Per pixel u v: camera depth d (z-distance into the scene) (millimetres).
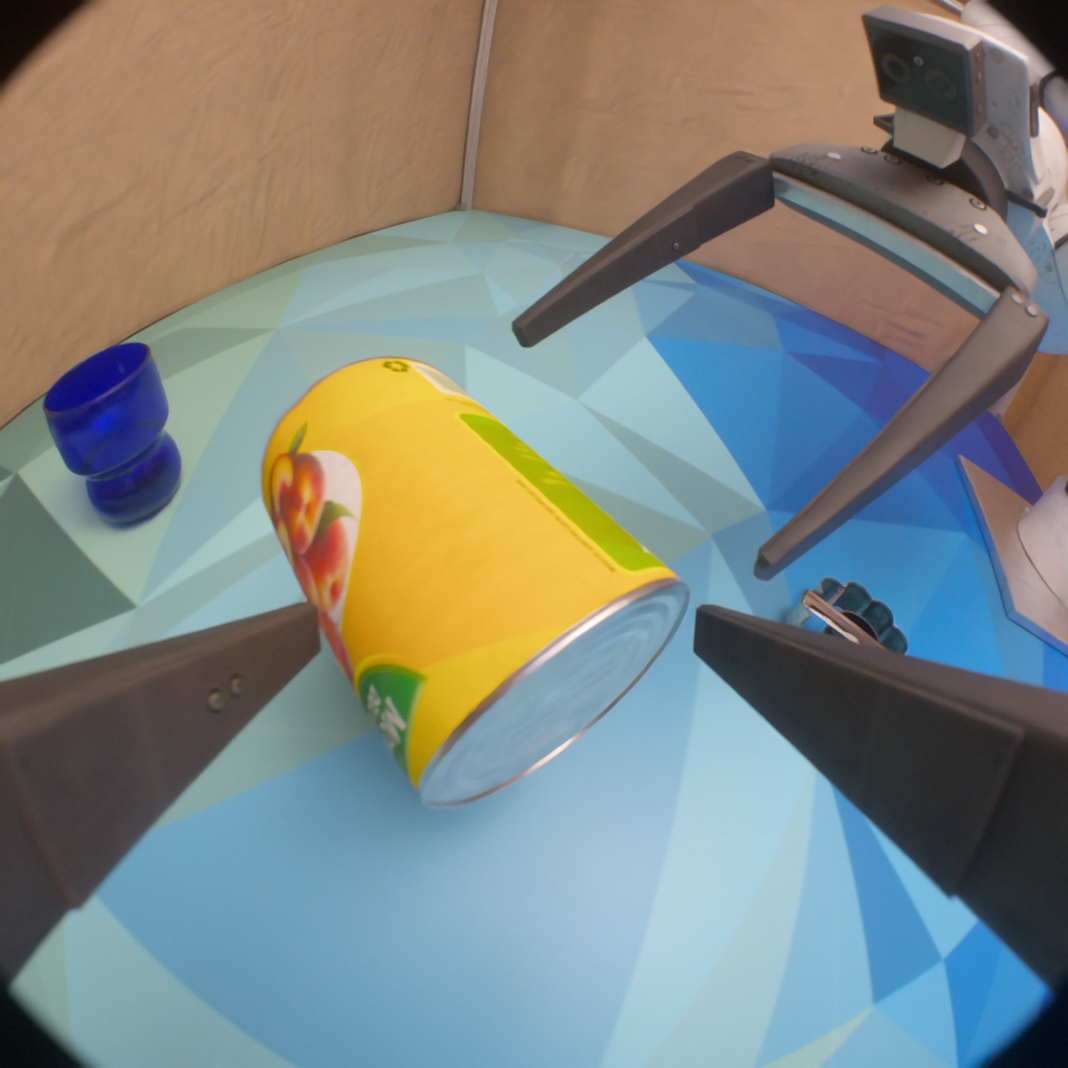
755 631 77
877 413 523
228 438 327
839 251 712
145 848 138
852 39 399
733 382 489
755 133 637
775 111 588
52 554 227
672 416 416
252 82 372
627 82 660
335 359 418
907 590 309
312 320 477
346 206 686
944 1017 92
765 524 335
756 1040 113
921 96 79
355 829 172
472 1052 111
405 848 170
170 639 55
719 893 167
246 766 179
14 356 293
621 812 192
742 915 159
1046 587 323
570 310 158
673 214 148
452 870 167
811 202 144
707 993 133
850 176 123
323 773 186
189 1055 74
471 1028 119
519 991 133
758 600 285
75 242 303
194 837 150
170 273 459
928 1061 72
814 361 597
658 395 439
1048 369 780
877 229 126
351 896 151
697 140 698
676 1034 119
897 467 92
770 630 74
